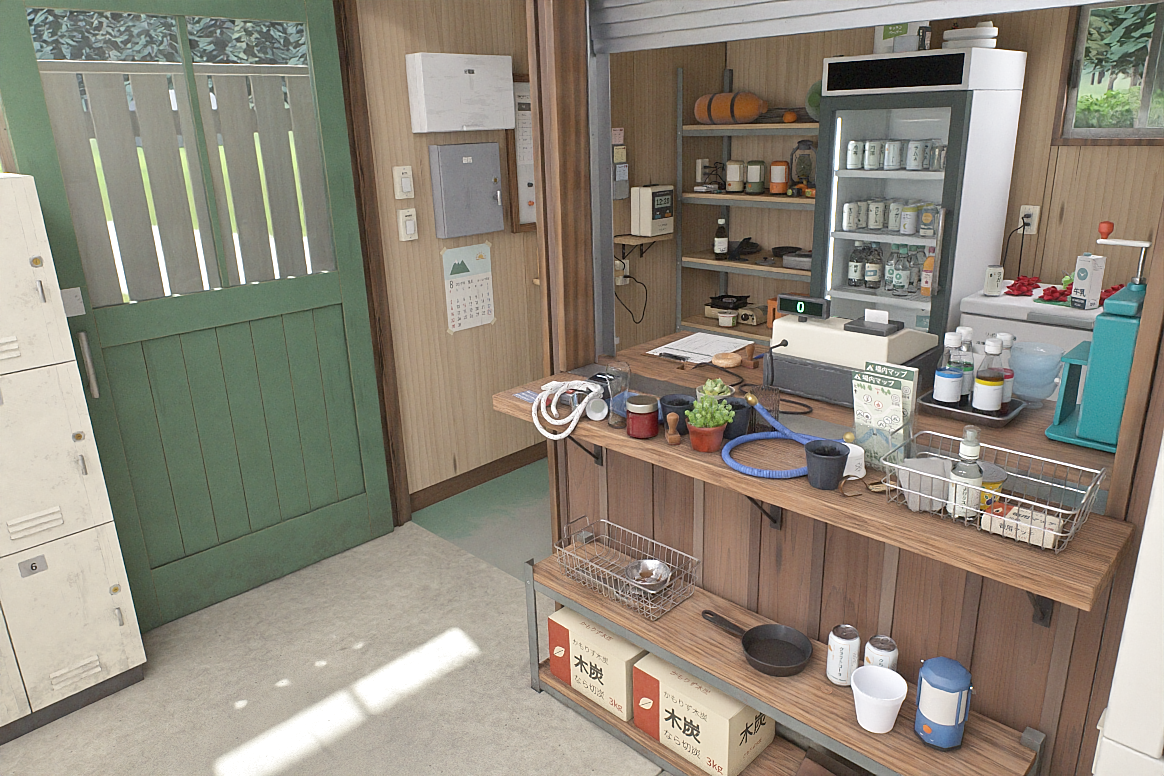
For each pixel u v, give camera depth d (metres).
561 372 2.369
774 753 2.029
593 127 2.283
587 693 2.241
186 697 2.402
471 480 3.696
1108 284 3.434
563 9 2.065
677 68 4.132
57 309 2.094
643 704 2.087
